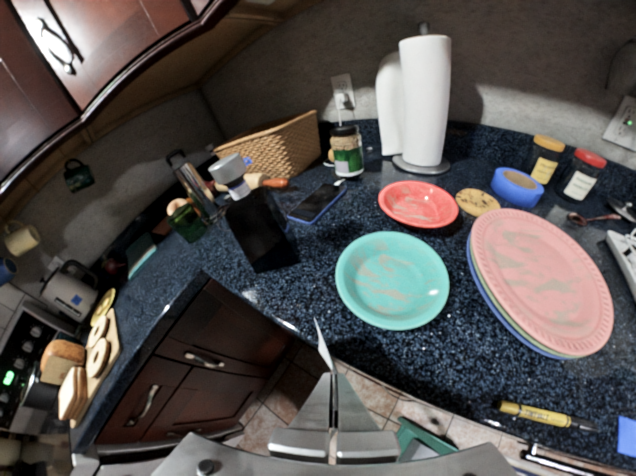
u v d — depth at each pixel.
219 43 0.319
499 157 0.257
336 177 0.421
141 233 0.676
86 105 0.196
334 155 0.354
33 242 0.246
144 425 0.313
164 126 0.592
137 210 0.643
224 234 0.413
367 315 0.161
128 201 0.596
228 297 0.485
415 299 0.172
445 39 0.114
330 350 0.182
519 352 0.093
